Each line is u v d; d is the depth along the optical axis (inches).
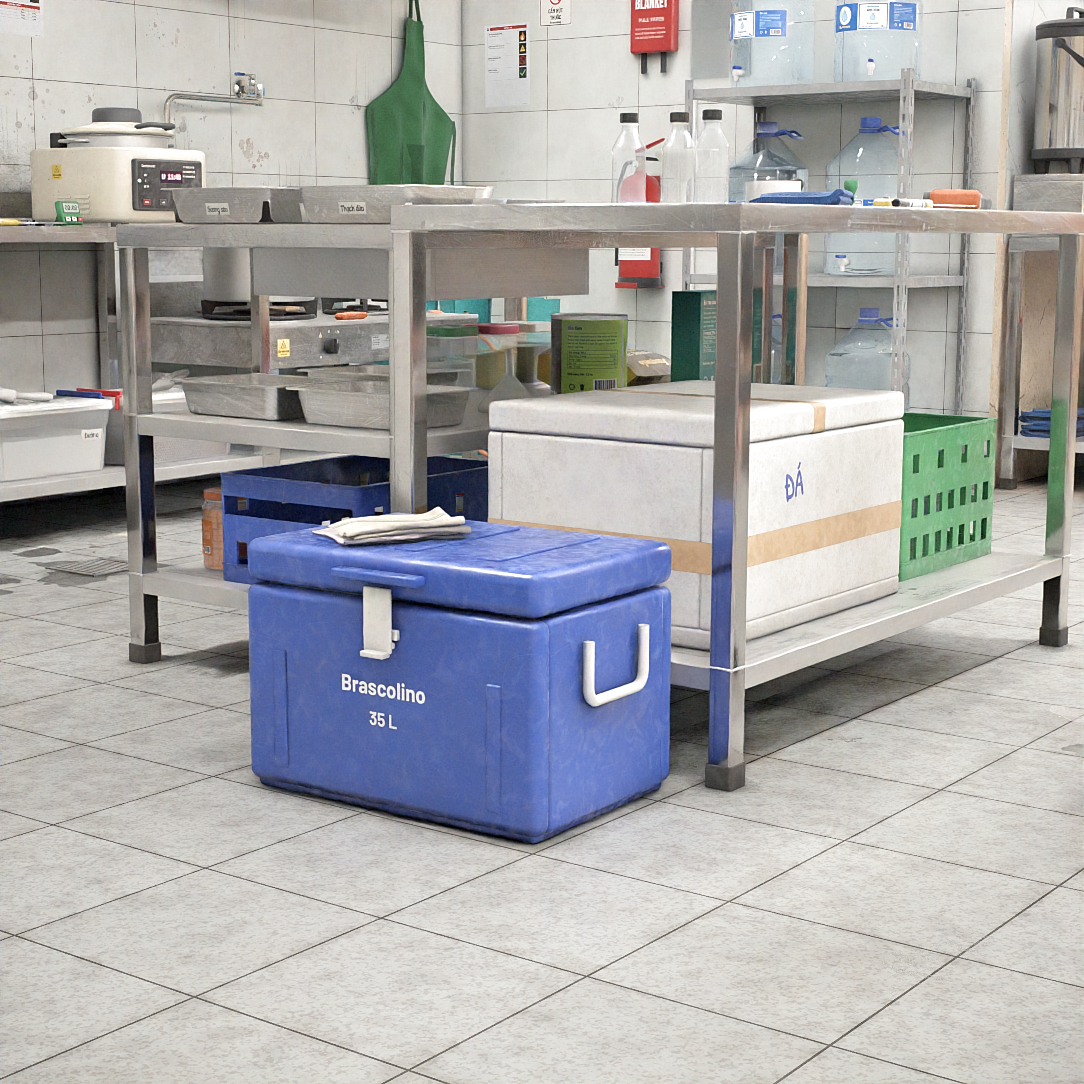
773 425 116.90
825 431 122.81
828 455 122.95
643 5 261.19
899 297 225.18
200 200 135.92
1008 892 93.63
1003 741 121.60
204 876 95.50
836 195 118.10
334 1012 78.89
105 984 81.74
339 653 105.80
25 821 104.30
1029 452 251.94
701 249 262.30
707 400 123.13
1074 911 91.04
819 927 88.80
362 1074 73.09
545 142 275.68
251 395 136.10
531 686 98.60
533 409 119.79
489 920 89.54
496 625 99.40
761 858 98.59
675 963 84.34
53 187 209.32
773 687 135.87
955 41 236.83
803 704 130.98
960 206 137.89
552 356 152.36
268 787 110.88
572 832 102.76
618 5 265.45
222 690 134.34
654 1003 79.95
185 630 154.55
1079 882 95.12
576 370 150.58
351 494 131.11
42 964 83.94
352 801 107.20
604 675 103.59
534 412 119.75
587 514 118.27
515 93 277.73
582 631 101.37
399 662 103.41
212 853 99.05
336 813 105.96
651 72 263.60
